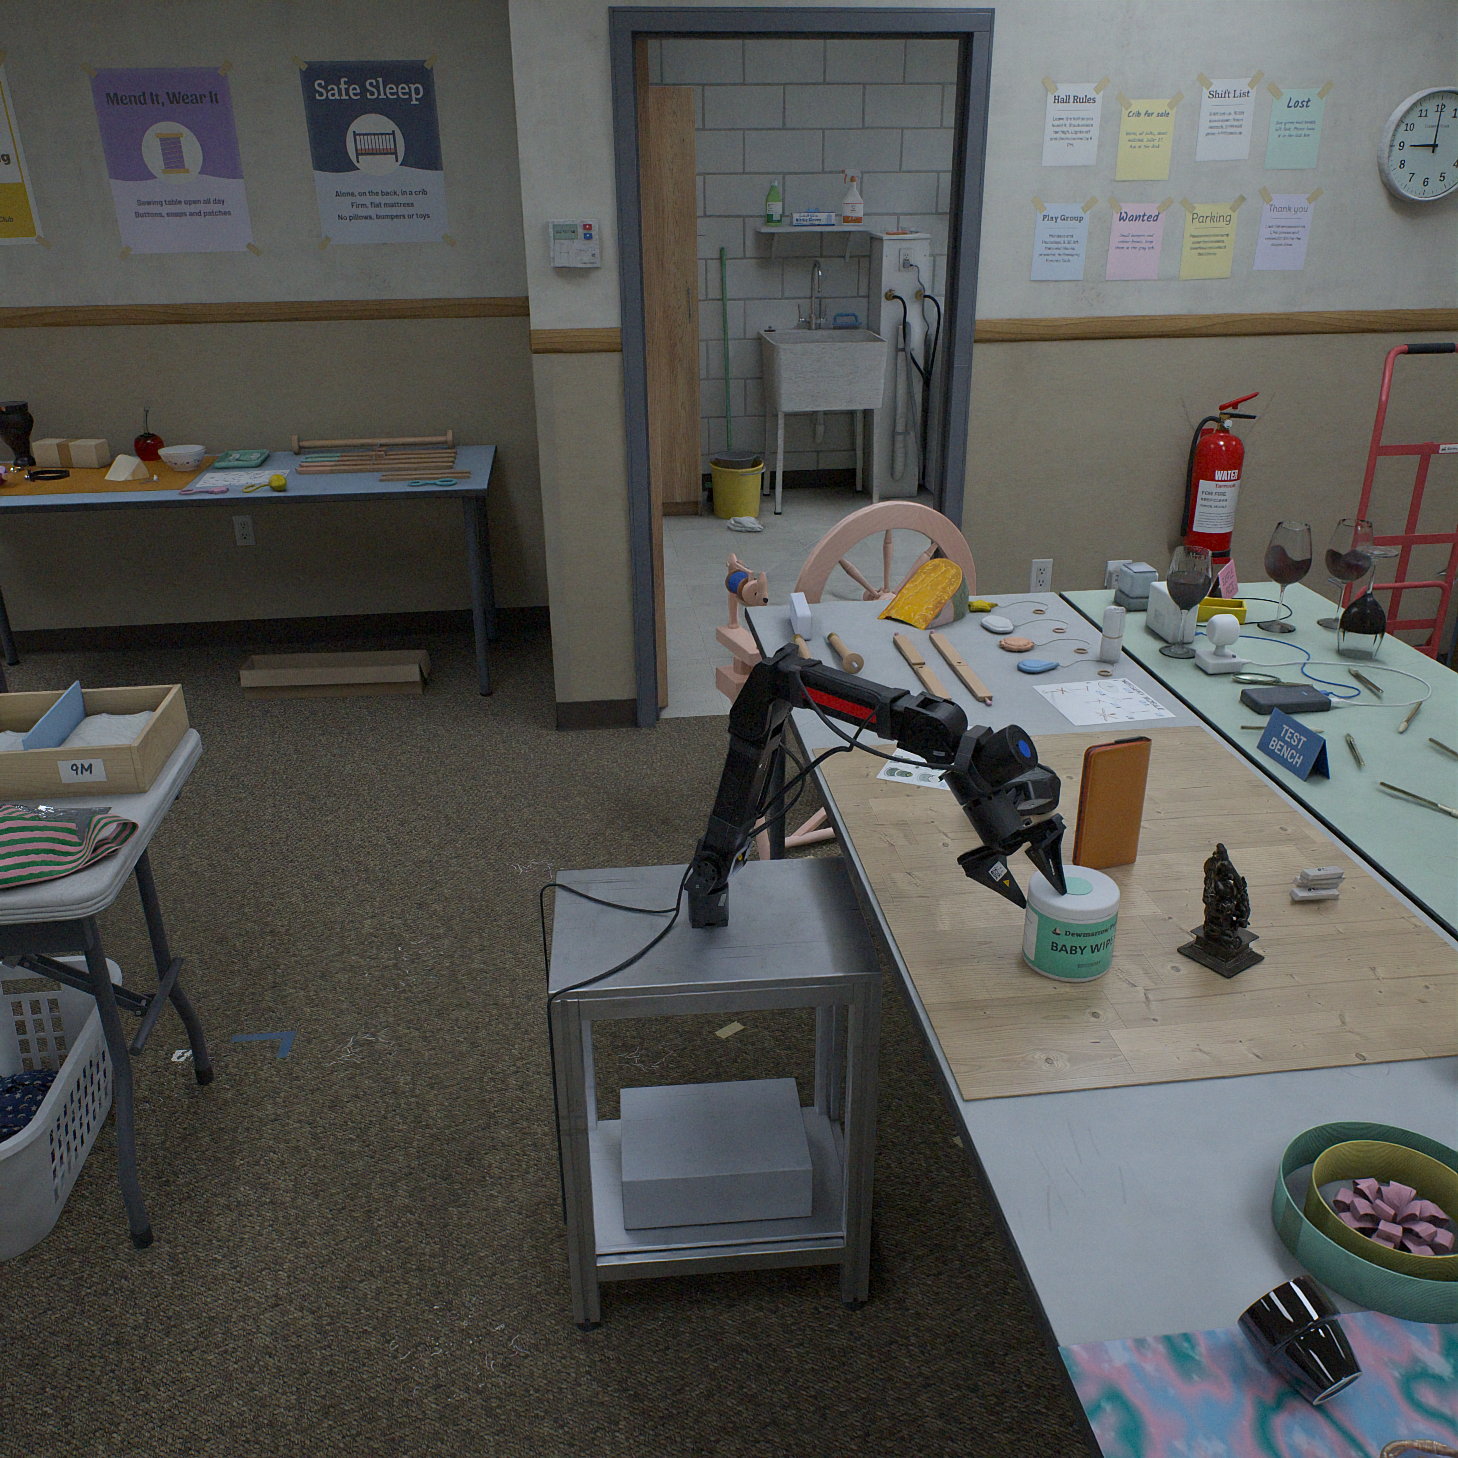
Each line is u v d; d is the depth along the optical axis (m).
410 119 4.315
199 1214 2.274
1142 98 3.636
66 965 2.236
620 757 4.002
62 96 4.167
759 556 6.017
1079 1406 1.081
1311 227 3.839
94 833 1.931
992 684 2.549
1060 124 3.636
